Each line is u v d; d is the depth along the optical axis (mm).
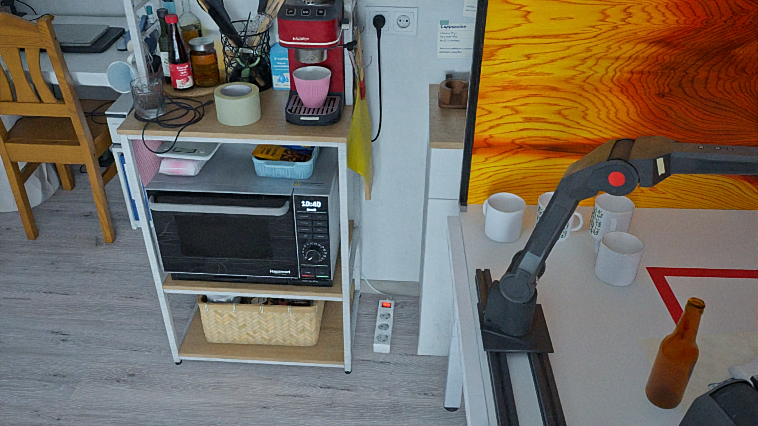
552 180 1592
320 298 1949
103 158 3223
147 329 2290
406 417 1985
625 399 1124
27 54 2249
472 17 1862
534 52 1410
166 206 1745
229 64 1823
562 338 1246
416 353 2206
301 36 1543
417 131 2078
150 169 1940
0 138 2472
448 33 1891
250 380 2101
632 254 1399
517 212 1453
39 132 2558
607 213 1461
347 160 1820
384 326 2266
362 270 2418
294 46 1558
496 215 1464
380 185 2202
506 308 1171
